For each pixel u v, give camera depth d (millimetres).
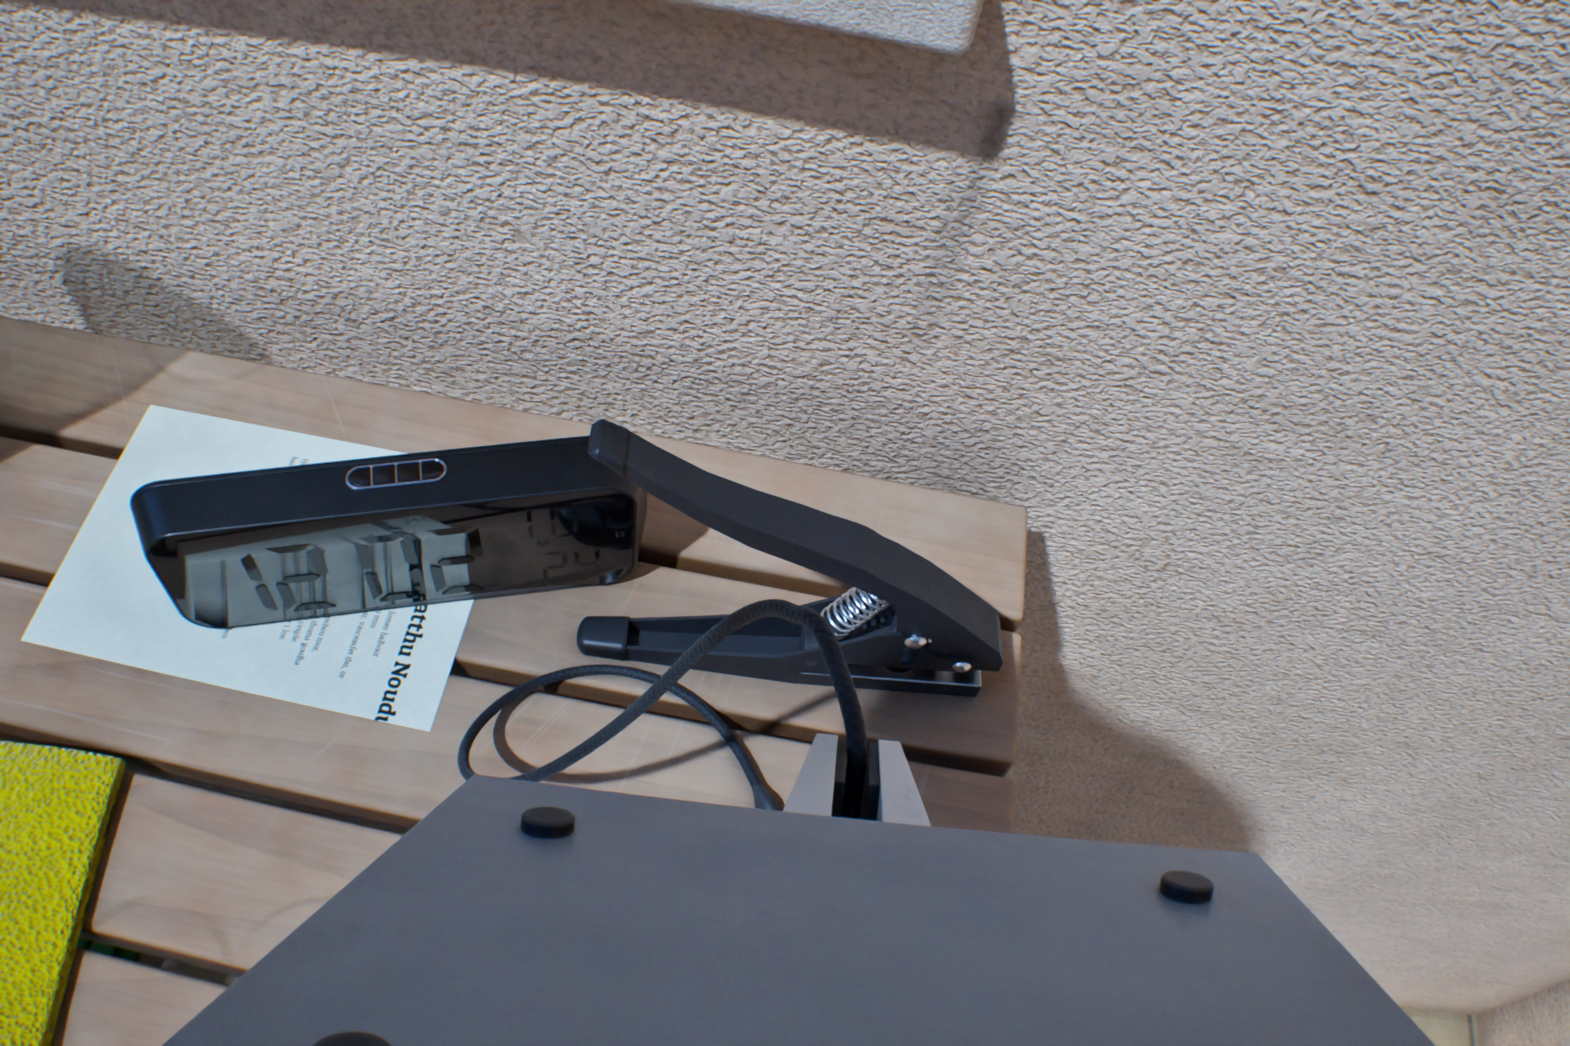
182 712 436
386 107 444
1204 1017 97
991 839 142
